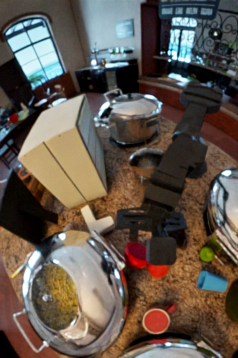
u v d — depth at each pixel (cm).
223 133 184.0
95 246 38.6
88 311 33.2
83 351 33.3
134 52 84.0
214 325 52.5
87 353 34.0
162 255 25.0
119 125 47.1
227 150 176.1
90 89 189.6
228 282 54.9
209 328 52.3
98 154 45.5
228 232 41.7
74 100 24.1
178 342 38.1
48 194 56.4
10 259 50.9
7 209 27.3
